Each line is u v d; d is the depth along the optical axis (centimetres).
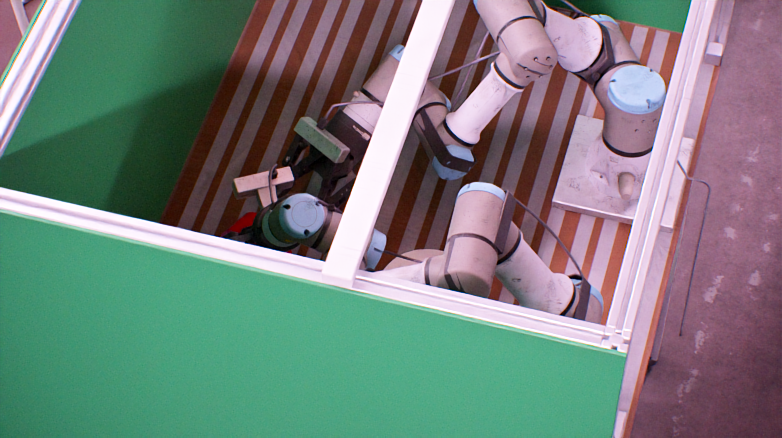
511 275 320.0
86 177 318.1
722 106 506.4
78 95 305.9
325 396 271.8
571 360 253.5
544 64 341.6
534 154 374.8
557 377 256.6
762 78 512.3
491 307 254.4
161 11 337.3
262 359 269.5
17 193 263.3
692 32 283.2
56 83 295.3
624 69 357.2
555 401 260.1
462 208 315.5
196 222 363.6
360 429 275.1
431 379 263.4
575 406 259.8
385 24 393.4
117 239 259.4
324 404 273.2
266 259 258.8
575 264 327.4
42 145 295.2
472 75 386.1
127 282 265.2
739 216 485.7
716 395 455.2
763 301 471.0
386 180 263.9
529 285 321.5
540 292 322.7
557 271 358.9
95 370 281.0
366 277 256.6
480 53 389.5
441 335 256.5
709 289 472.7
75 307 271.9
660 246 362.8
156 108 346.7
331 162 351.5
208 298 263.2
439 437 271.9
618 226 365.2
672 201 366.8
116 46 318.4
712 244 480.5
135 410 285.4
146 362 276.7
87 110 311.5
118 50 319.8
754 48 518.4
